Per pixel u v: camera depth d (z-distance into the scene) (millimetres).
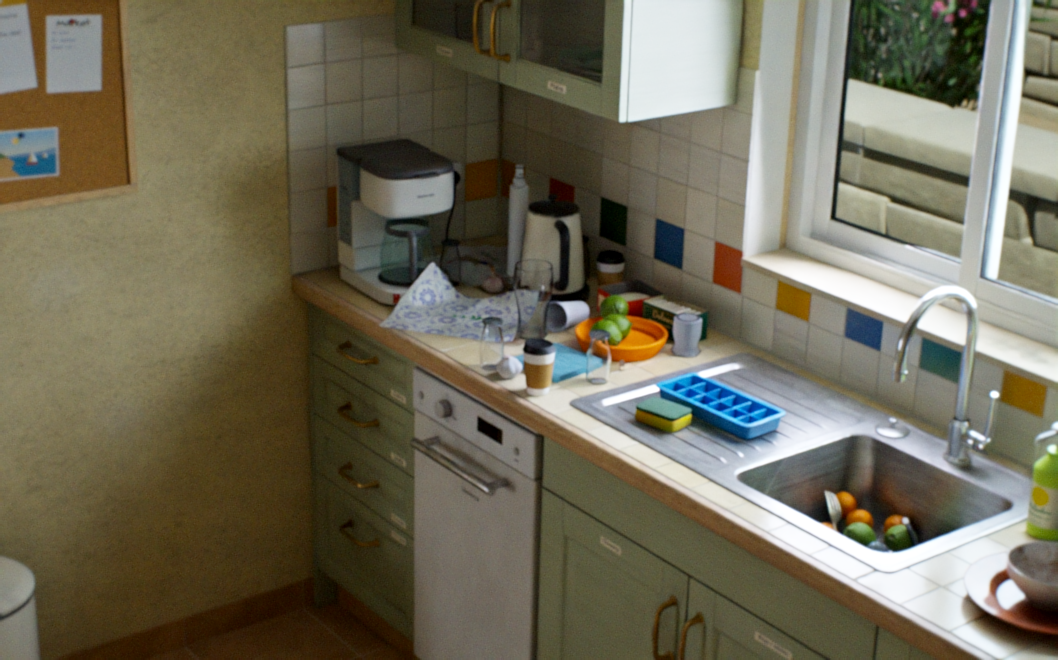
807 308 3633
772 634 3042
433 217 4343
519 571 3637
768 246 3801
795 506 3318
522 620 3665
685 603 3224
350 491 4200
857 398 3533
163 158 3849
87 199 3749
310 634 4353
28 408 3834
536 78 3693
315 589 4458
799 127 3727
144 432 4032
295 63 3971
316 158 4082
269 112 3977
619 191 4059
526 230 3981
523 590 3639
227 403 4147
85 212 3775
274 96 3972
